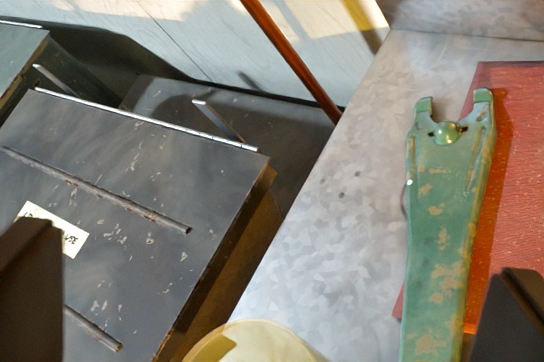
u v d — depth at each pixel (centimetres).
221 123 73.1
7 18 150.1
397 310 51.9
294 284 58.8
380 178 59.9
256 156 69.3
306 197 63.4
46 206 85.2
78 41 137.2
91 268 73.9
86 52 141.8
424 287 50.4
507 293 10.2
